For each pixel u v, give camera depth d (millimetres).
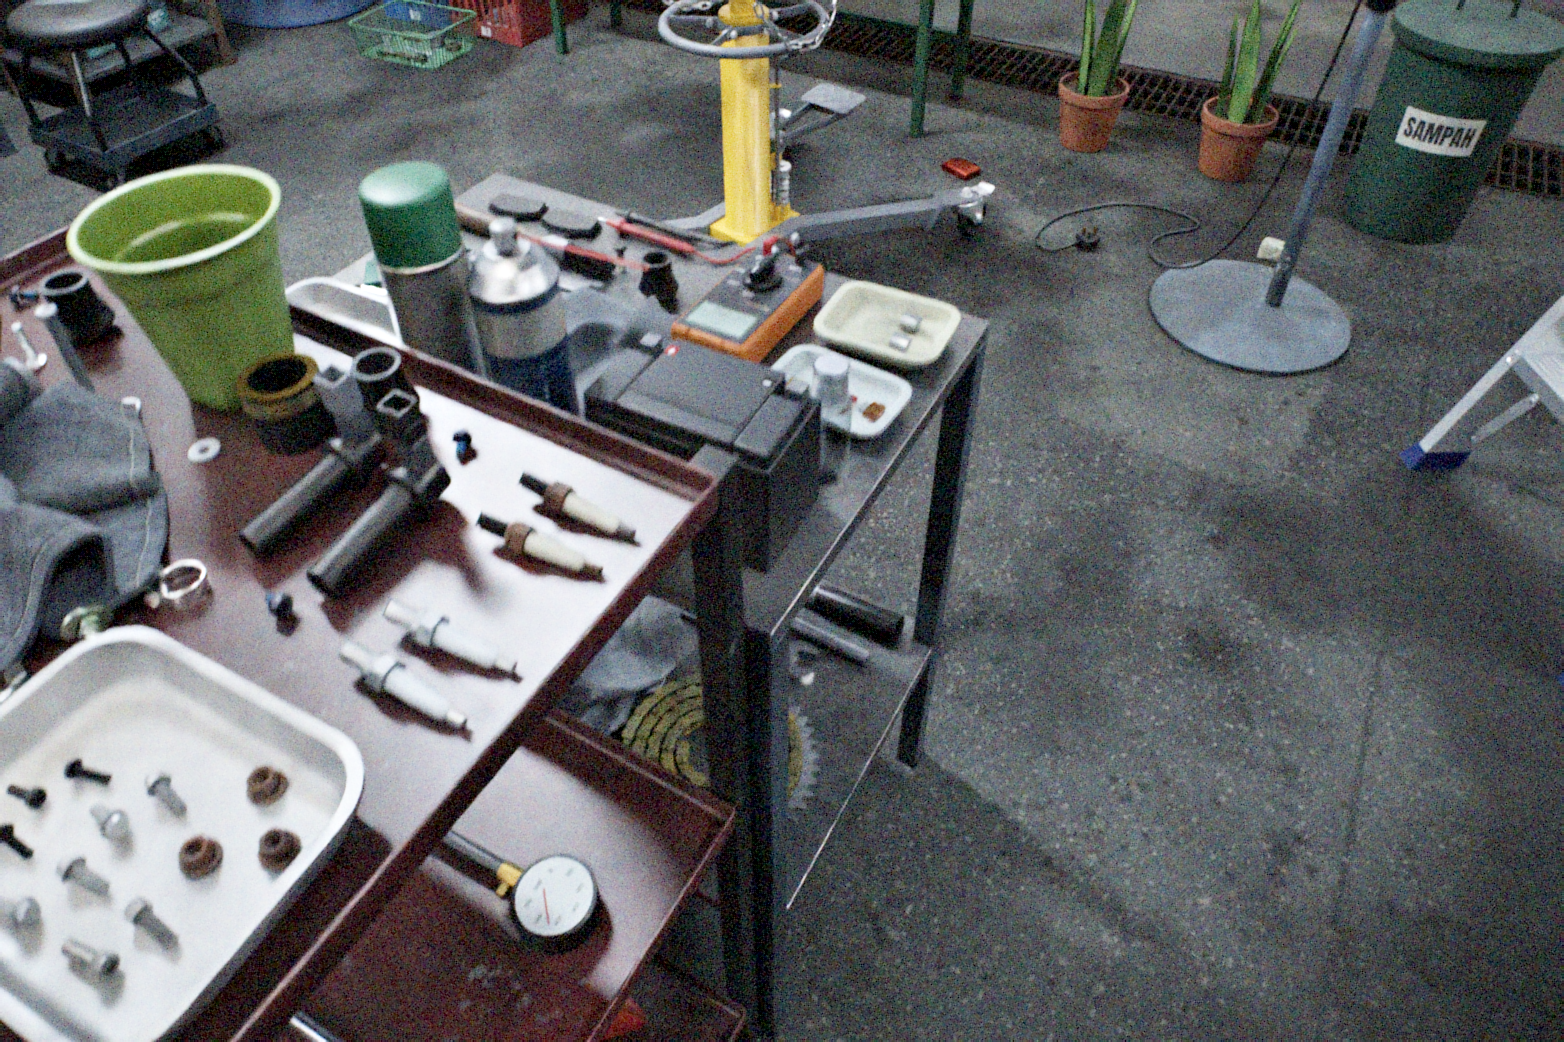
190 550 552
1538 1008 1140
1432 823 1303
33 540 488
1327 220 2415
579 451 605
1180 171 2607
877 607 1219
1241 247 2332
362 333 667
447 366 638
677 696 1146
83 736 464
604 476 589
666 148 2753
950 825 1316
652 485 582
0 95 3119
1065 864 1274
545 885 731
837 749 1117
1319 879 1252
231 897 407
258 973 389
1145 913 1227
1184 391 1954
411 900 748
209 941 395
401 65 3226
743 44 1958
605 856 770
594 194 2572
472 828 789
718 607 637
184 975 385
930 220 2302
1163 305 2124
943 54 3204
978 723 1426
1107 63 2543
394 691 472
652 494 577
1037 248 2343
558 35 3215
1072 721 1425
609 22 3466
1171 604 1574
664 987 1057
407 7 3482
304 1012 684
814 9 2011
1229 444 1841
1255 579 1607
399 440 537
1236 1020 1137
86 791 443
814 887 1260
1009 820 1319
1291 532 1679
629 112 2928
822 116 2882
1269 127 2452
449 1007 693
